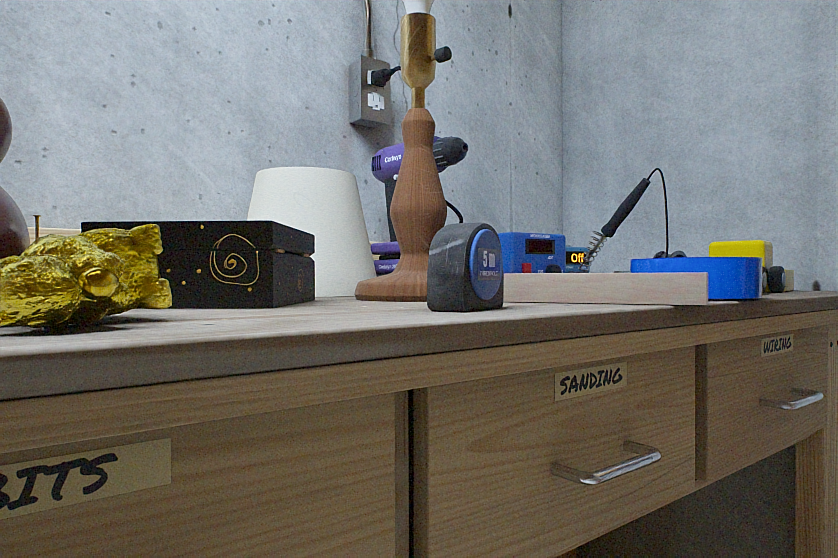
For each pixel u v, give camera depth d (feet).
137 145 2.617
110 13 2.547
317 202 2.433
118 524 0.850
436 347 1.081
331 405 1.070
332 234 2.436
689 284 1.597
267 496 0.993
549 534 1.460
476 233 1.364
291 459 1.020
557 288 1.760
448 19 3.767
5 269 0.823
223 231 1.521
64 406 0.712
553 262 3.031
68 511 0.810
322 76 3.198
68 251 0.927
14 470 0.770
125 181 2.588
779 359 2.358
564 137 4.488
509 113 4.129
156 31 2.665
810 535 2.783
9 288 0.803
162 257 1.527
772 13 3.307
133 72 2.606
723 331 1.806
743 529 3.457
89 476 0.825
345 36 3.288
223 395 0.833
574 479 1.404
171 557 0.896
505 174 4.106
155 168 2.665
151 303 1.073
